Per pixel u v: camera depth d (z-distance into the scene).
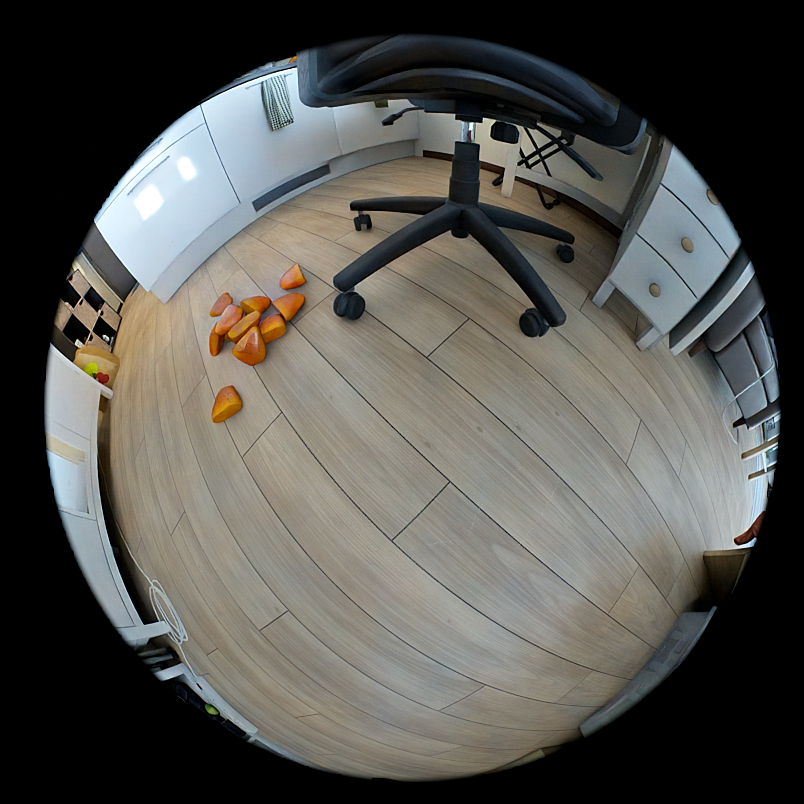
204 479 0.350
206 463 0.362
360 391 0.396
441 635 0.255
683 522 0.246
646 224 0.177
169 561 0.271
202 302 0.547
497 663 0.220
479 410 0.377
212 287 0.569
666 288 0.232
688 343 0.243
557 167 0.557
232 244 0.682
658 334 0.328
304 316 0.462
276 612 0.265
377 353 0.419
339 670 0.222
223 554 0.299
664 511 0.273
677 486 0.284
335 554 0.310
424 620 0.268
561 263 0.509
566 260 0.495
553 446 0.350
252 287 0.526
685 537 0.227
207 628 0.217
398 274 0.489
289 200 0.790
